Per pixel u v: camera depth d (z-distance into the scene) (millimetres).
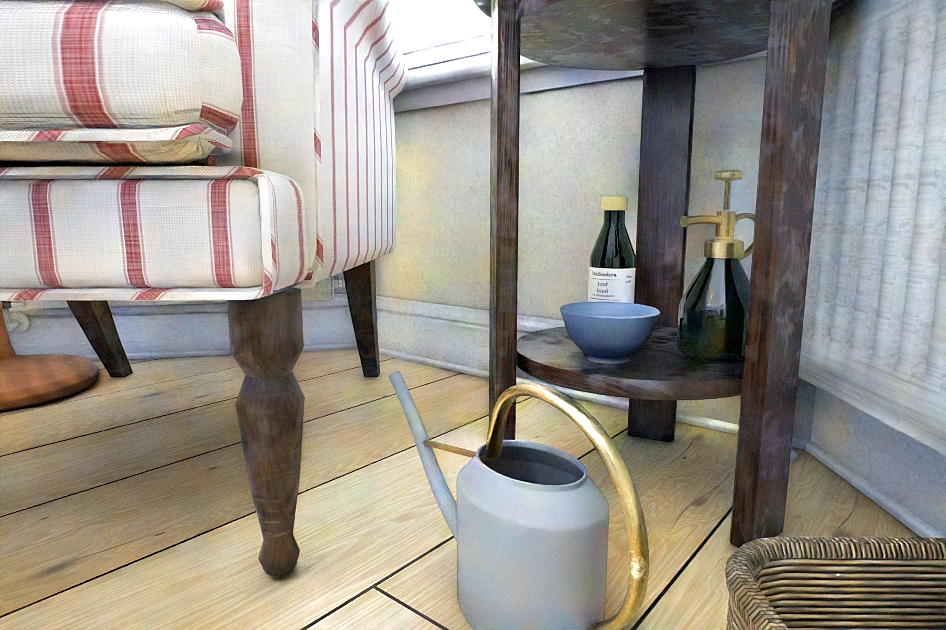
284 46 464
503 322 610
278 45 464
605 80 910
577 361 596
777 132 482
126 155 385
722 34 598
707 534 574
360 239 688
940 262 448
